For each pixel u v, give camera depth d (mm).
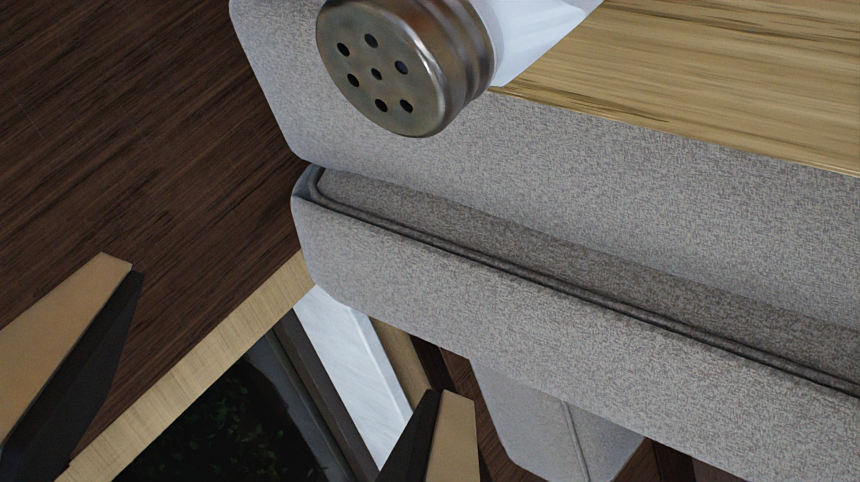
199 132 1019
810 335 455
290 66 601
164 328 1060
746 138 311
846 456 441
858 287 426
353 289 646
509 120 501
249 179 1085
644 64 317
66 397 108
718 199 444
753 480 491
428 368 1421
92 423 1028
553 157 498
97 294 118
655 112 329
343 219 624
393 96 239
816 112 288
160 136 987
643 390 508
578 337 521
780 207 423
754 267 459
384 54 229
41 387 104
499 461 1641
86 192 946
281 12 582
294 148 676
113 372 133
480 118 515
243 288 1124
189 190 1031
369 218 619
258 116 1069
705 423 490
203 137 1025
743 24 283
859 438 431
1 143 871
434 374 1436
